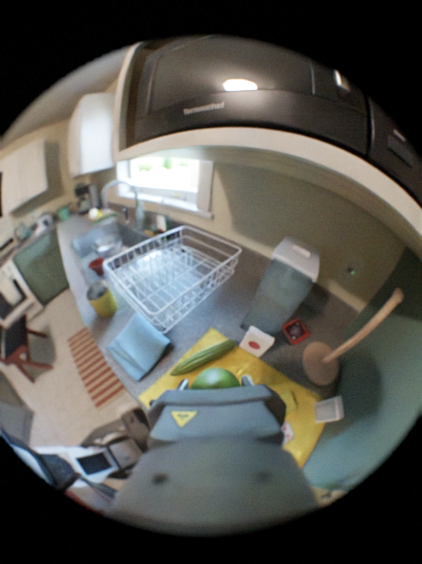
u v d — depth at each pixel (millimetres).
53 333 1118
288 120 65
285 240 341
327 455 103
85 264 913
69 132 535
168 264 640
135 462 265
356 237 300
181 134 125
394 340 144
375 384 139
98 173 1143
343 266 370
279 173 366
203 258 649
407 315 122
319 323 459
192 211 653
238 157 203
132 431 593
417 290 98
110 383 942
